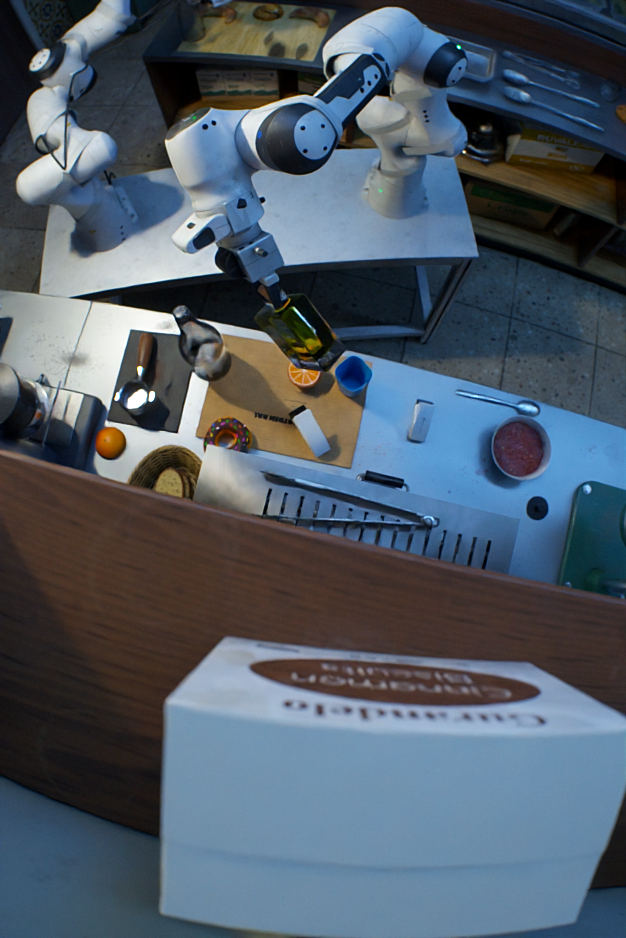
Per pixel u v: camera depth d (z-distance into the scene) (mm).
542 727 175
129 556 306
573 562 1173
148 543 306
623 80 1316
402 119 1051
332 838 166
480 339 2174
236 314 2184
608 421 2142
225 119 636
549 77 1343
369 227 1430
